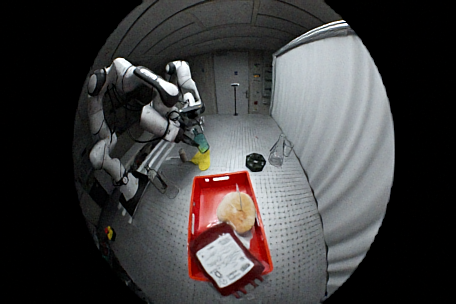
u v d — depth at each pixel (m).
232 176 0.419
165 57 1.019
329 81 0.200
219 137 0.797
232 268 0.128
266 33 0.703
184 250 0.217
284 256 0.189
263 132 0.840
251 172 0.514
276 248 0.223
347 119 0.152
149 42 0.342
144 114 0.225
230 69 1.804
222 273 0.116
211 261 0.141
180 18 0.251
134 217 0.245
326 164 0.291
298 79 0.459
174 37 0.542
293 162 0.546
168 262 0.154
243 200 0.308
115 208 0.657
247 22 0.506
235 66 1.750
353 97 0.095
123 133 1.499
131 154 1.061
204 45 1.119
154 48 0.532
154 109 0.285
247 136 0.793
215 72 1.863
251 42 1.108
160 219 0.294
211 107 2.433
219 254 0.157
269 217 0.326
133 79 0.144
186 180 0.479
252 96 2.161
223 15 0.373
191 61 1.660
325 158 0.297
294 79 0.509
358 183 0.095
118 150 1.319
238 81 1.971
